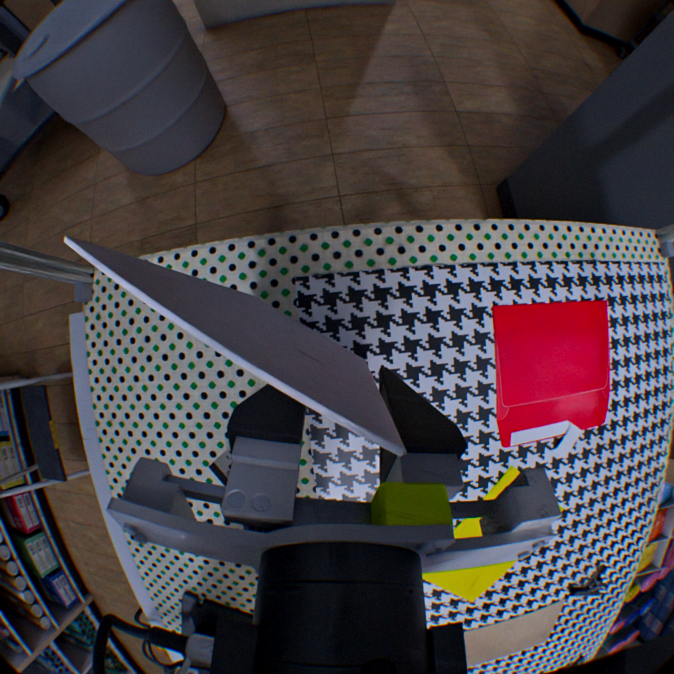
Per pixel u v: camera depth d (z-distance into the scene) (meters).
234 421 0.109
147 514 0.084
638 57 0.271
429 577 0.297
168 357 0.311
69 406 1.071
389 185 1.058
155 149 0.880
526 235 0.306
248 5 1.001
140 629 0.064
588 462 0.296
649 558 0.381
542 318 0.299
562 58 1.055
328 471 0.303
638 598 0.409
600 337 0.296
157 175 1.079
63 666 0.544
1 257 0.175
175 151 0.945
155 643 0.061
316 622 0.060
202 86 0.816
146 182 1.080
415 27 1.072
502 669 0.289
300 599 0.066
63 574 0.941
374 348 0.304
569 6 0.984
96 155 1.091
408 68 1.067
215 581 0.306
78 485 1.064
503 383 0.299
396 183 1.058
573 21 1.044
